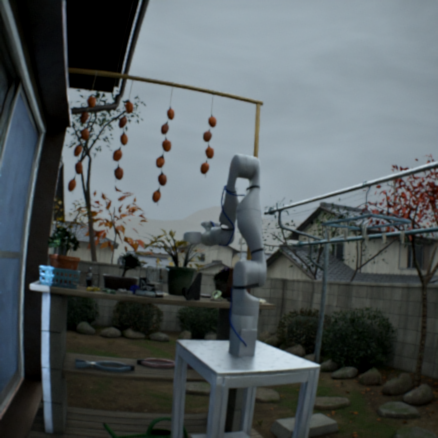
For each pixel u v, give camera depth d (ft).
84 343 16.783
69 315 19.855
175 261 6.904
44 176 8.035
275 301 26.364
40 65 5.315
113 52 8.325
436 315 13.192
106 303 22.802
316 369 3.567
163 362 6.643
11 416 5.097
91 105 6.896
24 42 4.440
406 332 14.726
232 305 4.198
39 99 6.612
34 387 6.774
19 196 6.942
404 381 11.023
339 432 8.157
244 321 4.031
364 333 15.102
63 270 5.356
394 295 16.024
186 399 10.804
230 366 3.466
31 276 7.694
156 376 5.648
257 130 7.962
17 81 5.282
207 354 3.942
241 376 3.311
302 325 19.215
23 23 4.111
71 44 7.836
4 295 6.179
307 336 18.922
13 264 6.897
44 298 5.162
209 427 3.208
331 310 20.778
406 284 15.312
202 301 5.897
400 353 14.764
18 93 5.301
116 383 11.500
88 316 20.508
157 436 4.560
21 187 7.026
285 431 7.970
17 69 4.950
